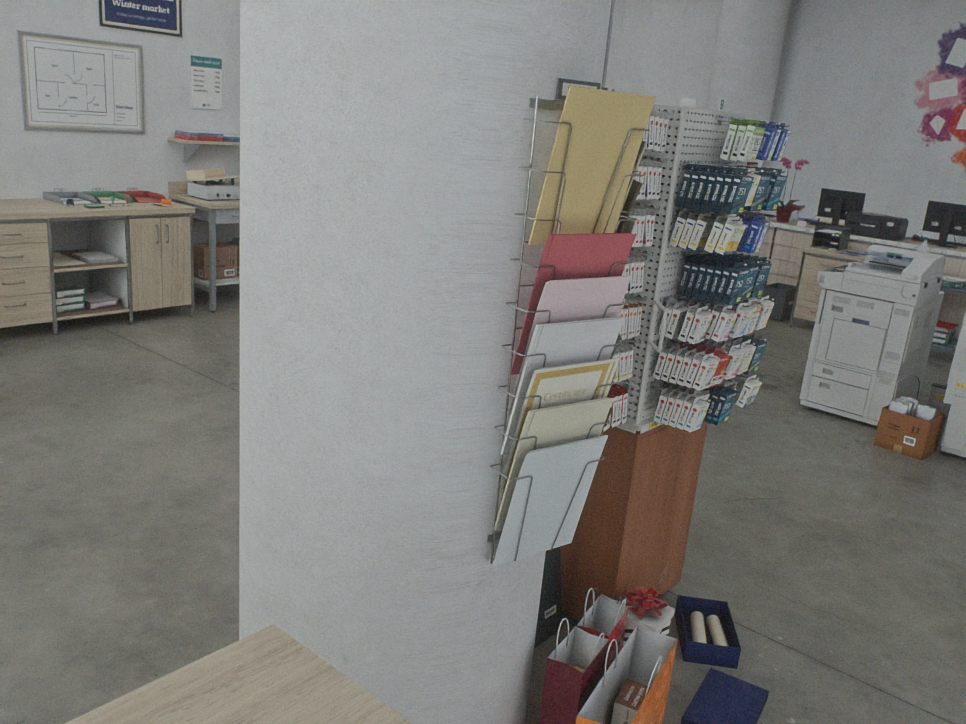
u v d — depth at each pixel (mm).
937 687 2969
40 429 4414
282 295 1933
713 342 2840
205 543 3465
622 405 2730
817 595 3496
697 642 2956
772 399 6042
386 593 2060
